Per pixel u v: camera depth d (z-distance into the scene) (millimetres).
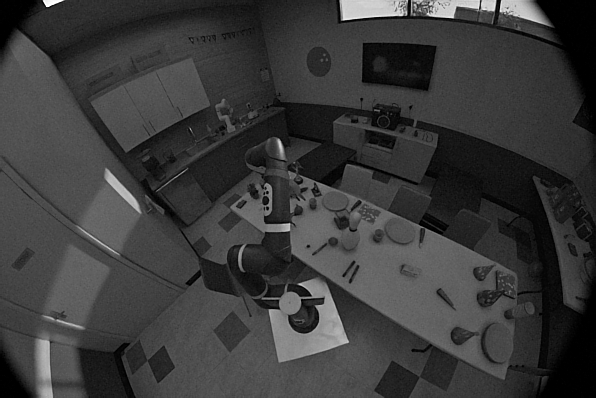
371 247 1092
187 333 1464
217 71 2347
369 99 2314
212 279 1184
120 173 1374
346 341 841
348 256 1084
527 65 667
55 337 684
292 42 2381
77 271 839
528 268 1008
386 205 2182
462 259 860
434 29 1144
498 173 1531
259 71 2900
